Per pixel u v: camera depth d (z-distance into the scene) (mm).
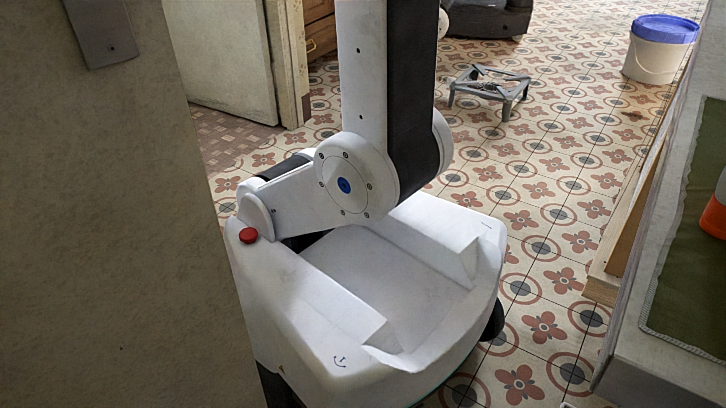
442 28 2858
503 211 1662
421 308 959
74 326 440
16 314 395
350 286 1005
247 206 994
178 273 506
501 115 2200
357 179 727
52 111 348
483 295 956
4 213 355
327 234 1132
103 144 387
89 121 371
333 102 2312
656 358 213
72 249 406
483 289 968
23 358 417
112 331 475
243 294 950
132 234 443
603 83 2457
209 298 558
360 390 765
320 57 2752
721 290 242
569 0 3579
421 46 664
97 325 459
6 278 376
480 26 2835
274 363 919
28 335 411
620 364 214
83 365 467
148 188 435
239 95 2099
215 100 2199
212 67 2084
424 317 942
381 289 998
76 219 397
